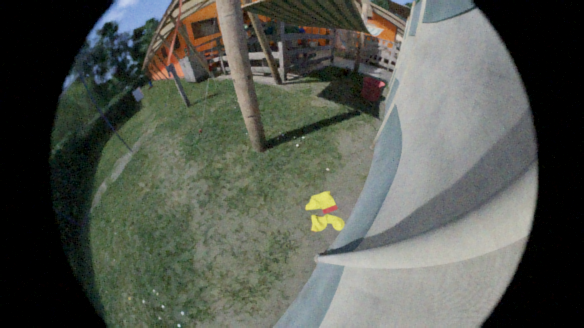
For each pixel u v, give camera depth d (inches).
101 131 62.29
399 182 11.47
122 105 74.51
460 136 4.10
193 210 30.12
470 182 2.38
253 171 37.26
